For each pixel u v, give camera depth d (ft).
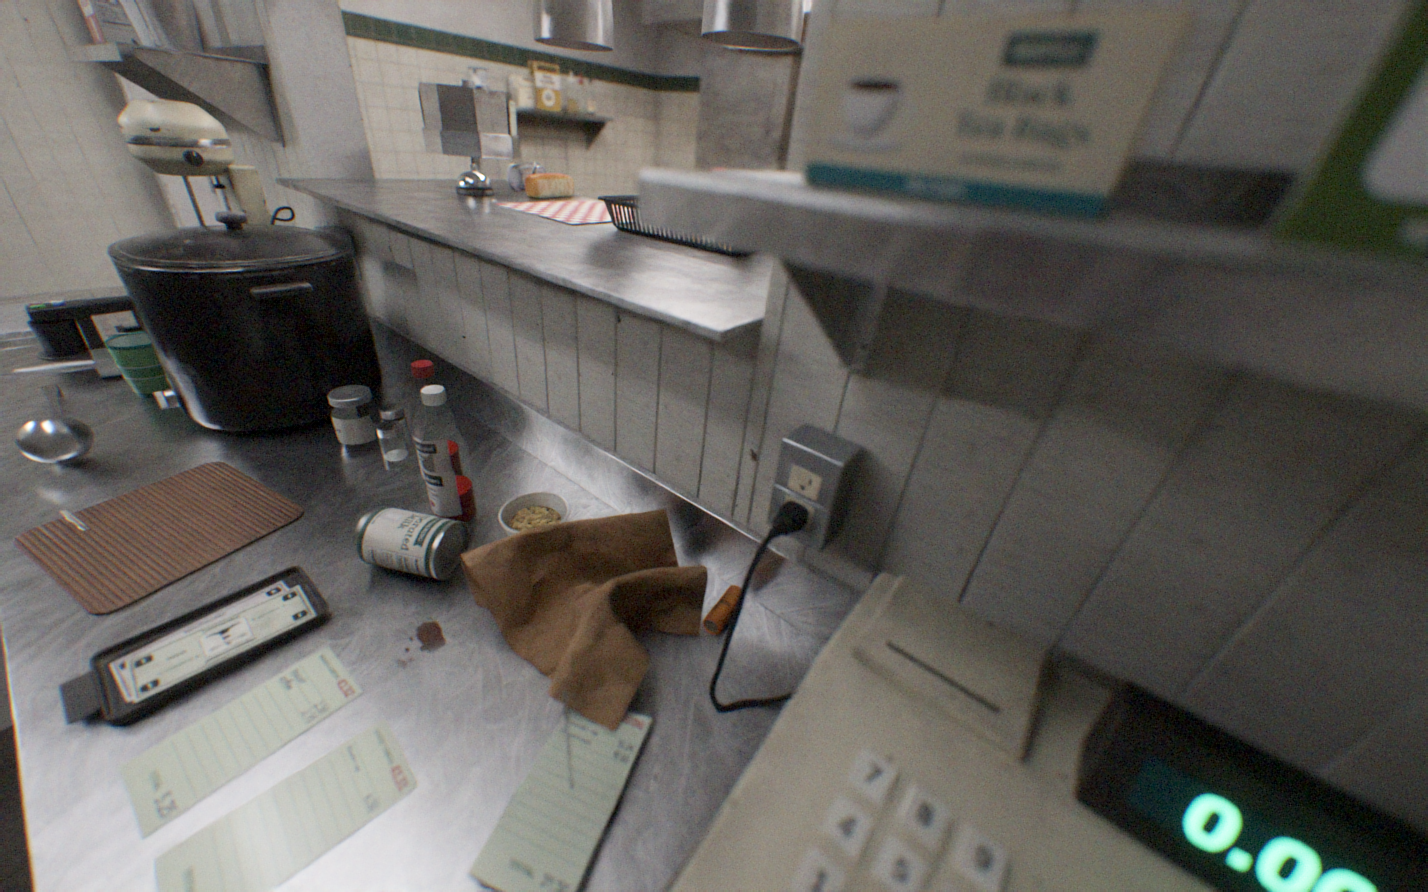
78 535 2.287
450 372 3.490
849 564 1.962
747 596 2.323
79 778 1.506
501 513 2.451
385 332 3.981
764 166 12.808
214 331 2.737
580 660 1.762
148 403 3.297
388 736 1.675
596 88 12.594
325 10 3.762
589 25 3.251
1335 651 1.169
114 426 3.047
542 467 3.053
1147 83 0.681
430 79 9.873
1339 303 0.485
